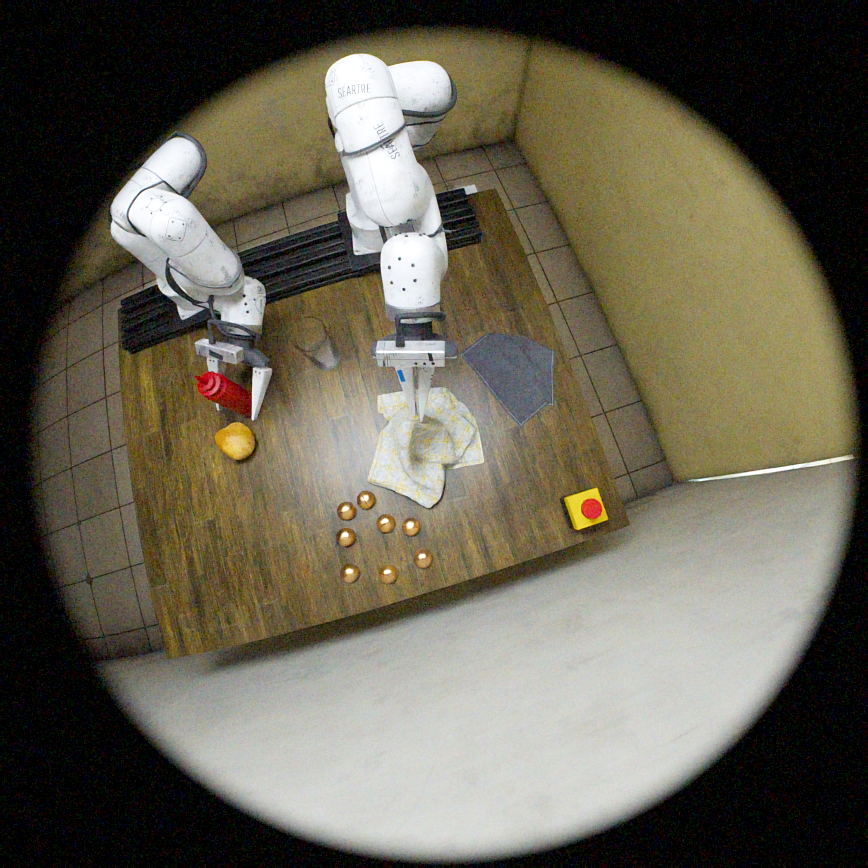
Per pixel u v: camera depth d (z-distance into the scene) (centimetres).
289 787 34.3
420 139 58.3
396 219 42.0
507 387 82.6
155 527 77.7
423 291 46.2
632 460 164.1
